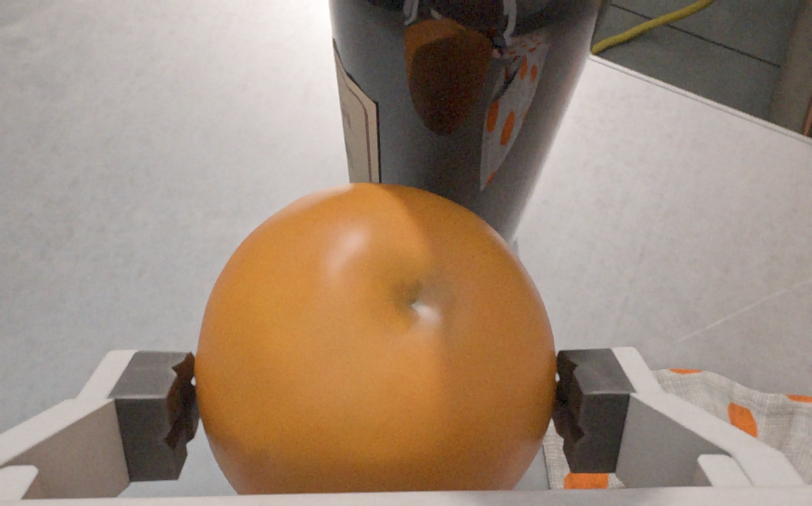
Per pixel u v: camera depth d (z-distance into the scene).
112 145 0.256
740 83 1.376
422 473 0.102
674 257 0.247
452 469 0.104
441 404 0.101
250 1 0.285
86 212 0.245
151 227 0.243
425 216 0.115
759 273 0.246
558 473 0.214
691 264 0.246
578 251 0.246
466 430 0.103
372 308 0.104
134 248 0.240
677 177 0.260
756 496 0.082
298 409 0.101
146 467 0.116
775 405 0.220
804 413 0.209
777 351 0.235
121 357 0.120
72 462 0.104
